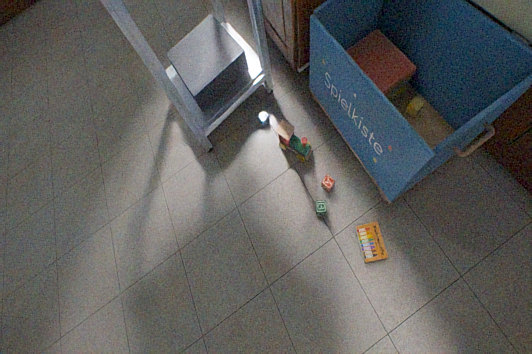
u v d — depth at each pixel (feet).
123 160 4.336
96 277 3.649
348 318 2.774
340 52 2.540
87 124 4.873
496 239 2.728
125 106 4.813
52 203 4.349
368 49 3.323
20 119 5.411
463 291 2.631
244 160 3.794
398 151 2.342
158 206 3.844
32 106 5.482
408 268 2.816
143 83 4.934
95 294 3.557
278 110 3.981
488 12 2.246
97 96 5.107
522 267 2.592
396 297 2.744
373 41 3.357
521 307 2.482
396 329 2.643
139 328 3.248
